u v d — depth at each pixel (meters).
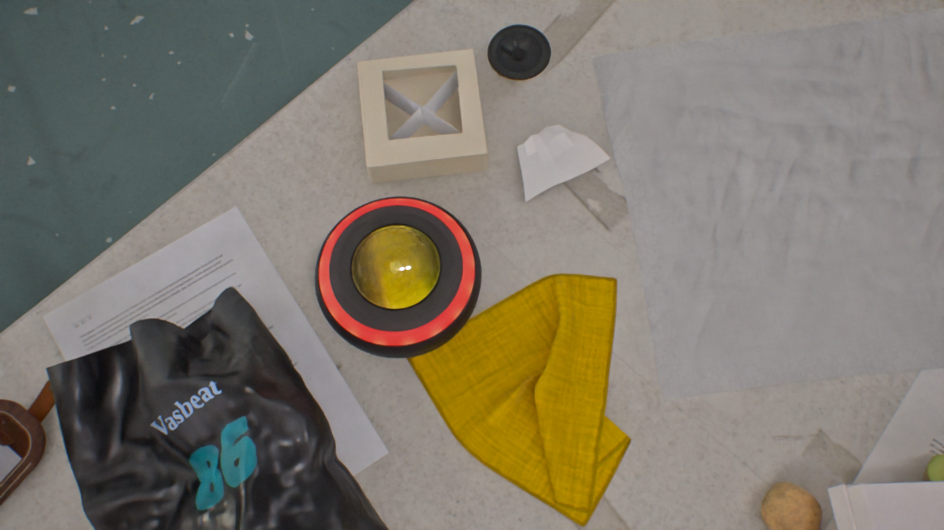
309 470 0.803
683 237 0.921
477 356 0.884
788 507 0.794
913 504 0.732
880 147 0.949
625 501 0.836
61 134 1.790
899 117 0.960
